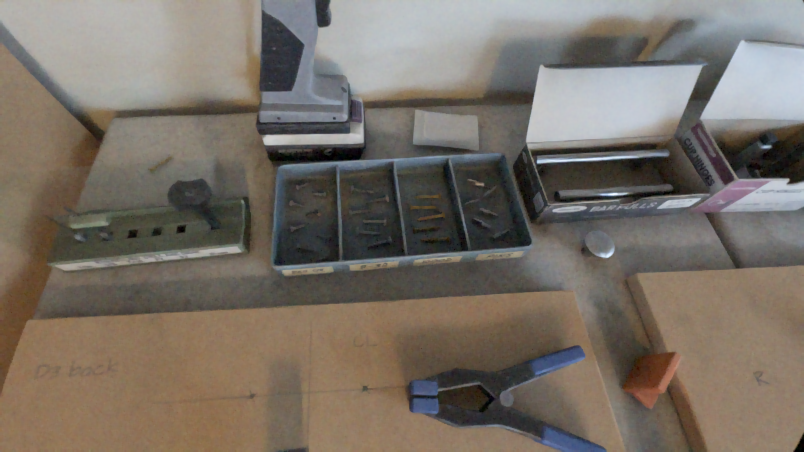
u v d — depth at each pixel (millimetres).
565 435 272
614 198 427
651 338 345
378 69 463
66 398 289
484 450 283
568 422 294
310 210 400
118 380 297
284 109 374
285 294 357
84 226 274
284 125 386
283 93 366
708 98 560
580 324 334
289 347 315
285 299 354
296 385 300
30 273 380
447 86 497
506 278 374
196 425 283
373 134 463
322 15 305
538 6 404
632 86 387
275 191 380
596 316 358
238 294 355
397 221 397
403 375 307
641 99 396
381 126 470
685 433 310
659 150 420
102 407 287
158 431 280
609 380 329
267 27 302
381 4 388
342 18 398
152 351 309
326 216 397
